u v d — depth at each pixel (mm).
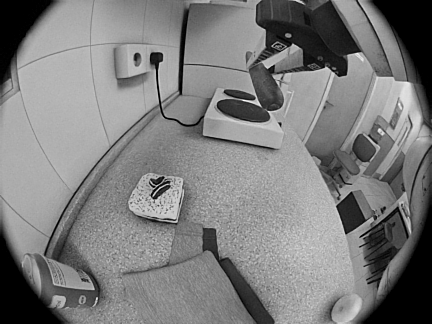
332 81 1024
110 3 88
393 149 1167
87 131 195
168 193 197
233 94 531
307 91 1161
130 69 230
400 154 1074
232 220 216
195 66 613
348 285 81
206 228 199
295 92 1206
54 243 83
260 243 186
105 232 157
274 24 63
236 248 178
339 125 1357
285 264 154
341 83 991
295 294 108
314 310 72
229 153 353
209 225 206
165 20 311
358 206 764
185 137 386
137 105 366
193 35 496
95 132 219
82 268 93
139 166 281
